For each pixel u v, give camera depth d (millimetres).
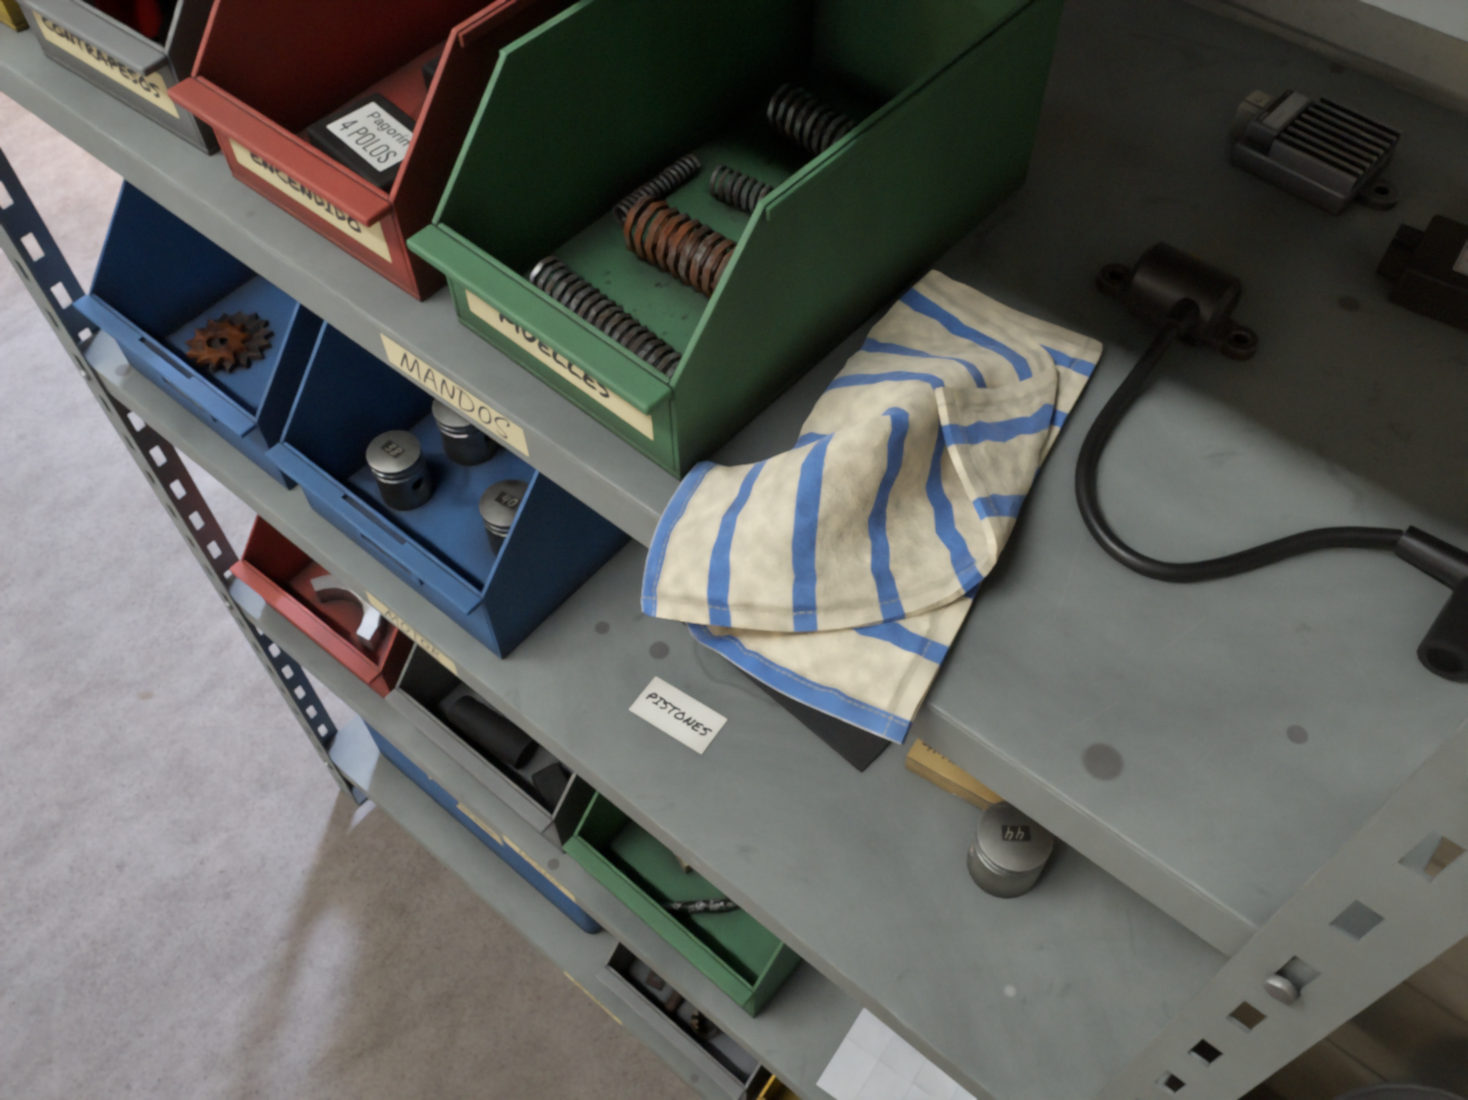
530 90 522
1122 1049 729
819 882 786
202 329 1033
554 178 562
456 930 1632
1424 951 358
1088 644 475
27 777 1758
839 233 503
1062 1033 734
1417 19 203
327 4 614
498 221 550
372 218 527
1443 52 639
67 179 2460
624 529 541
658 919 1050
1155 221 604
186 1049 1554
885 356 538
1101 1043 731
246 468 973
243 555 1254
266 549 1275
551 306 497
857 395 512
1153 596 486
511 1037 1558
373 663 1189
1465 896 330
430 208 550
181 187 626
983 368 525
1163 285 547
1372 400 540
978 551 487
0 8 689
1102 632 478
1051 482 518
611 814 1128
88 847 1700
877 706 462
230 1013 1577
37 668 1855
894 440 472
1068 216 606
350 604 1313
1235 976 438
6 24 699
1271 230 599
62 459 2072
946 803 814
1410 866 339
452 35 510
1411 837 329
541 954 1614
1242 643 475
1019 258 590
